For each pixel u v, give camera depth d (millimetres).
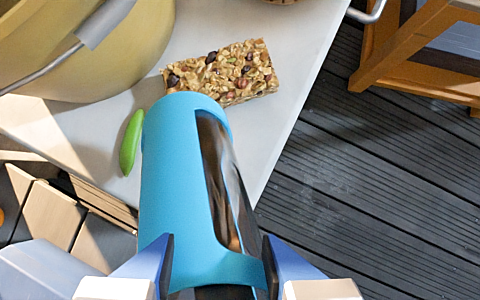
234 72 364
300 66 400
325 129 926
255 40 367
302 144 924
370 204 908
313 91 932
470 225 894
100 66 290
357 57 934
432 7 444
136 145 392
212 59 368
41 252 599
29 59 207
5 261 517
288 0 377
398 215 903
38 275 525
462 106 916
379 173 912
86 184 934
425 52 706
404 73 776
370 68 719
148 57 364
